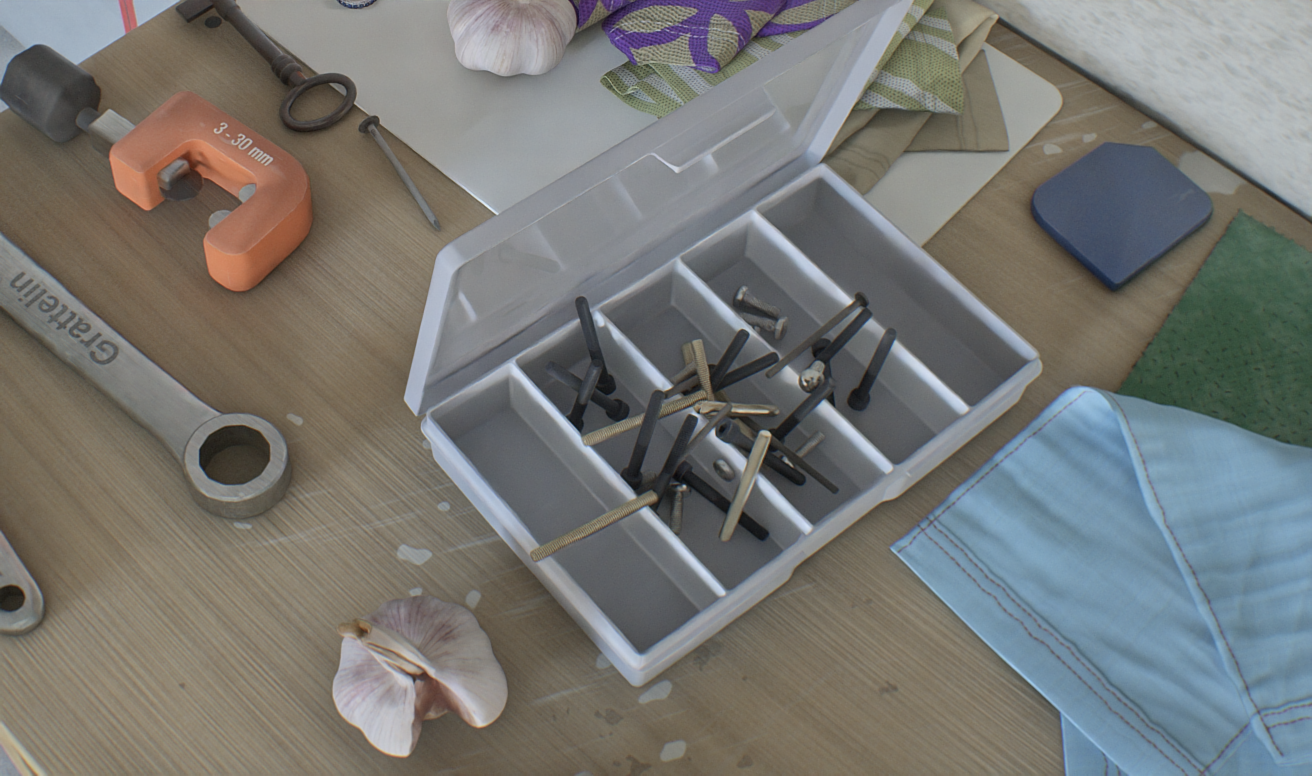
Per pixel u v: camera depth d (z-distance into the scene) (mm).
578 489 635
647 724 569
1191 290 692
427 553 618
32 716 569
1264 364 663
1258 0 689
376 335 687
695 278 667
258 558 617
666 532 592
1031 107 768
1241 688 557
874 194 734
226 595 606
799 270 680
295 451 649
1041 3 788
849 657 585
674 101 755
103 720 569
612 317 669
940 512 624
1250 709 551
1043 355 675
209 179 745
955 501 627
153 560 615
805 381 627
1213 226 719
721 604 572
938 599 600
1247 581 586
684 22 778
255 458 647
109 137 730
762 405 647
